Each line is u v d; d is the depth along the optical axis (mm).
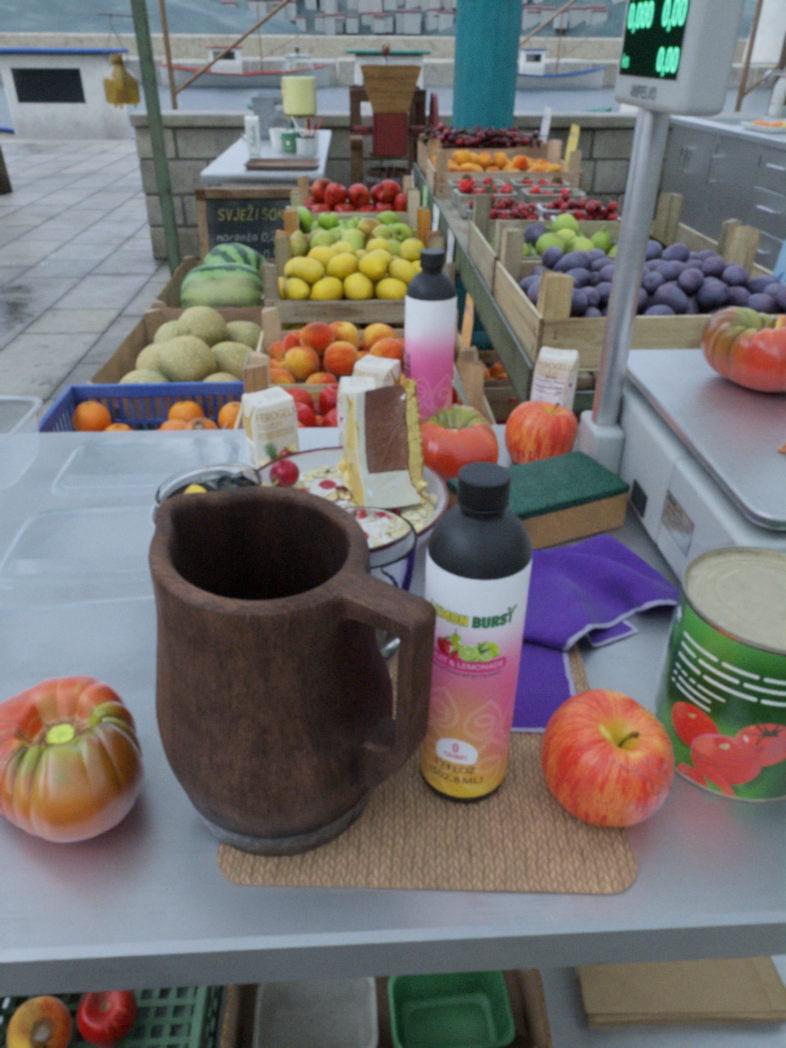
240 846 422
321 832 418
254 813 389
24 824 410
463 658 394
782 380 665
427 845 433
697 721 454
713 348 707
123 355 1945
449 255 1681
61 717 452
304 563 439
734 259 1200
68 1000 956
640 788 408
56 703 452
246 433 746
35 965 386
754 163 3716
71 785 402
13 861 426
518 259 1181
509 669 406
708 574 467
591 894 411
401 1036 919
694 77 527
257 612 337
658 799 414
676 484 629
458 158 2151
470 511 365
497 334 1164
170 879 417
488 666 396
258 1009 899
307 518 418
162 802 459
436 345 802
